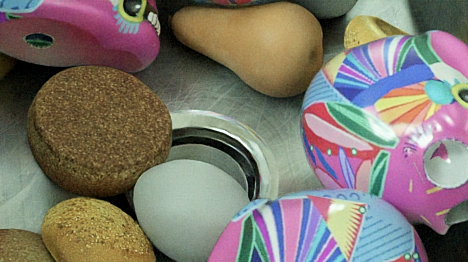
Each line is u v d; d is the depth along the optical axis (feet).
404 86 1.947
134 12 2.294
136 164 2.072
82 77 2.188
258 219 1.866
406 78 1.957
